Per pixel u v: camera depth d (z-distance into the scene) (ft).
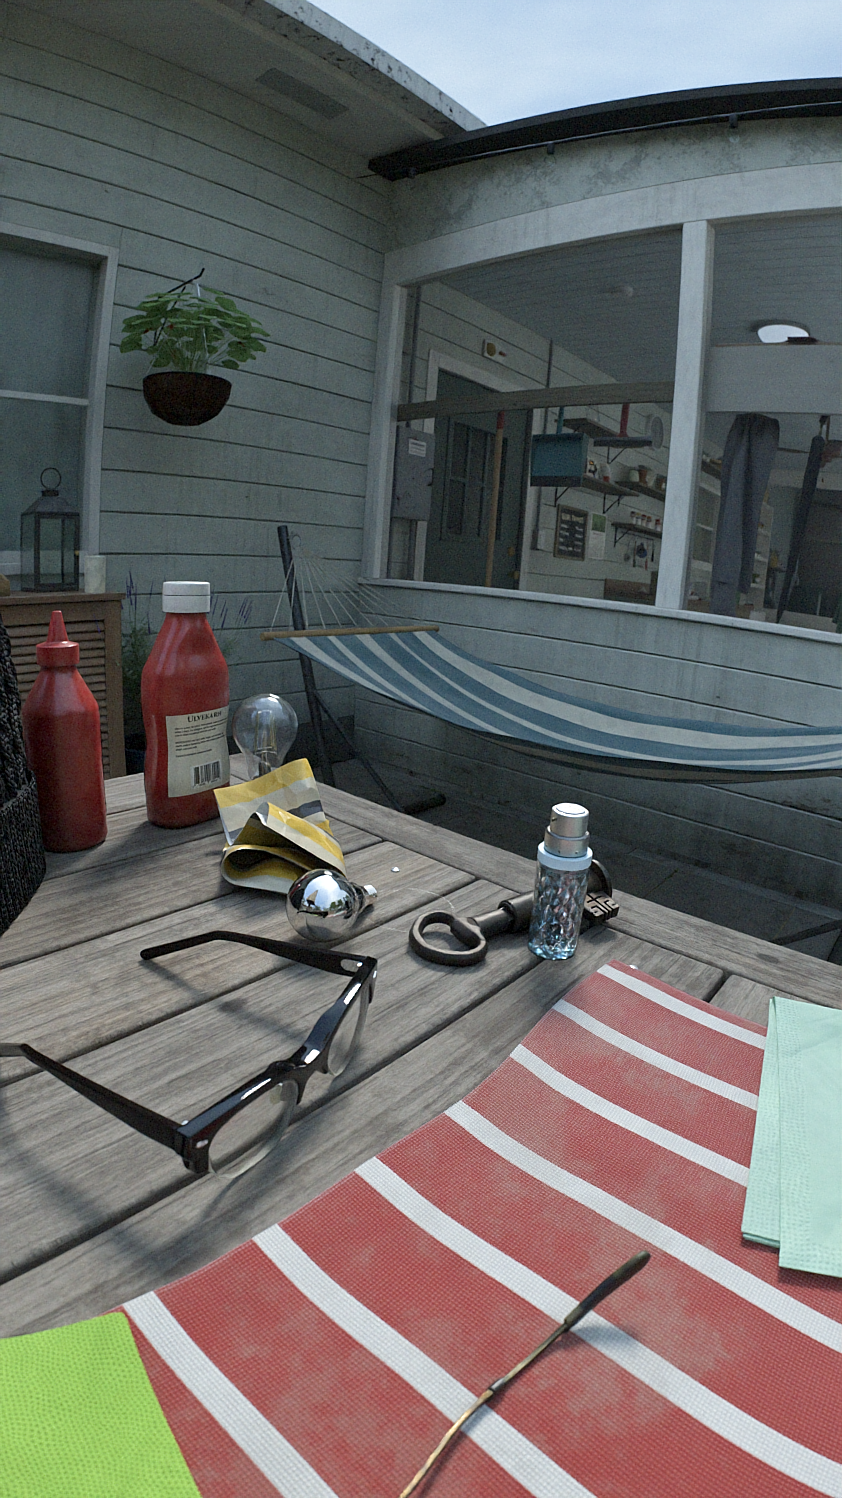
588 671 8.624
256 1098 0.783
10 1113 0.819
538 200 7.689
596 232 7.332
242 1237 0.704
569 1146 0.887
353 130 7.818
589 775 8.864
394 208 9.126
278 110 7.247
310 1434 0.481
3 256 5.896
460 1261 0.698
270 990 1.209
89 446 7.086
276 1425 0.485
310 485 9.637
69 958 1.215
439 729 10.314
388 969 1.316
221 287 7.646
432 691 7.829
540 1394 0.539
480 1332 0.608
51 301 6.544
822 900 7.250
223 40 5.667
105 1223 0.694
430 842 1.954
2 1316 0.534
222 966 1.265
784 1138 0.879
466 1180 0.821
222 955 1.302
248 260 7.794
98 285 6.626
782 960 1.417
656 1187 0.813
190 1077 0.962
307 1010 1.164
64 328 6.752
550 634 8.874
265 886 1.534
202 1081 0.958
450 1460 0.467
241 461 8.661
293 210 8.018
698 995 1.282
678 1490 0.435
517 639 9.201
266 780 1.864
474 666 8.474
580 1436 0.495
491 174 8.006
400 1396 0.528
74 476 7.431
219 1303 0.606
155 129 6.209
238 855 1.749
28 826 1.403
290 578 8.861
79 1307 0.571
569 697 7.833
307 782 1.872
